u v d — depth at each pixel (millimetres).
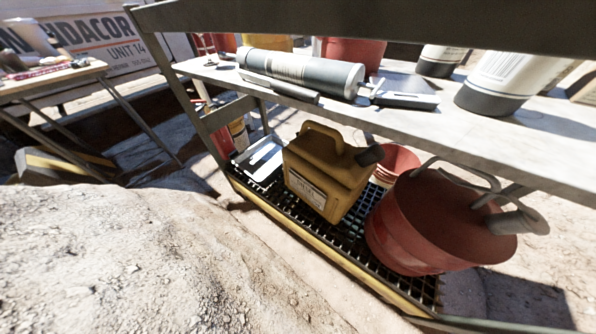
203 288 413
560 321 508
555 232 606
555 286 560
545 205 663
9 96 608
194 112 634
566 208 619
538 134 192
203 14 246
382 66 414
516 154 169
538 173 150
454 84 315
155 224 557
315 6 153
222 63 505
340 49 306
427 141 197
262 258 706
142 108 2210
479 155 172
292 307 552
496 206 384
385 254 516
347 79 238
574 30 83
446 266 372
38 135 701
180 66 512
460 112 236
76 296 262
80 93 1269
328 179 505
